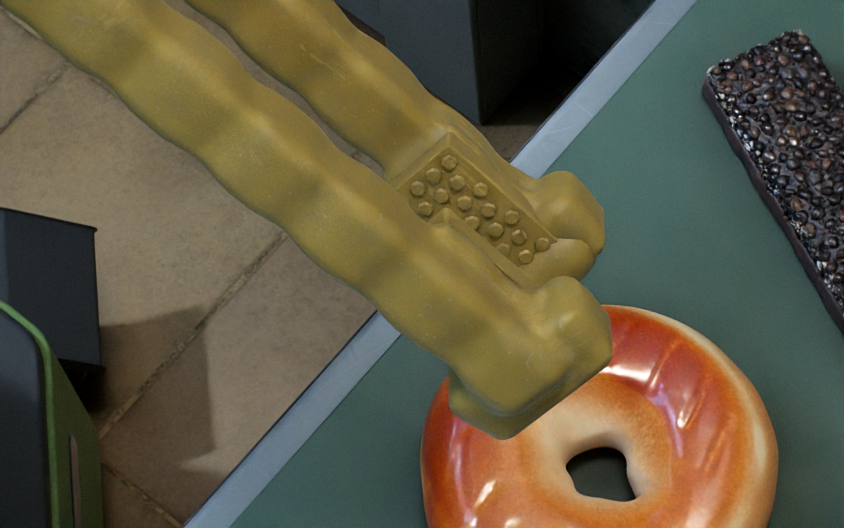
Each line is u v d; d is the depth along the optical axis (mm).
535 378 433
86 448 1386
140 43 397
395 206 422
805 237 739
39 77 1633
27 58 1639
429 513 697
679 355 698
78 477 1338
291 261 1568
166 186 1595
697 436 688
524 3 1520
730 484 682
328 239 417
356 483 730
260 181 411
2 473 1268
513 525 681
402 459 732
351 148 1597
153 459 1521
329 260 419
